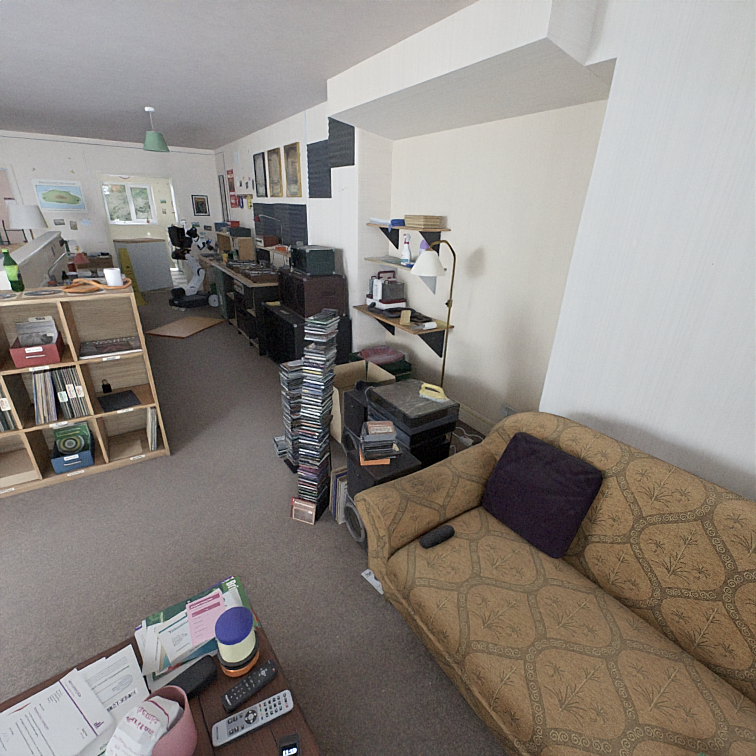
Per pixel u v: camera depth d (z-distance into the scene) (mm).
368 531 1646
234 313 5672
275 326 4132
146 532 2123
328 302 3763
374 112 2777
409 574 1479
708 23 1349
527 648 1219
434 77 2071
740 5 1277
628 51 1560
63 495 2365
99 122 4904
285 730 978
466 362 3193
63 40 2363
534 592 1410
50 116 4629
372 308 3538
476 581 1440
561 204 2269
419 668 1538
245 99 3588
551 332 2487
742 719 1066
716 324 1496
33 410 2455
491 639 1247
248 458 2768
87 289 2279
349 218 3623
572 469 1557
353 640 1630
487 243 2776
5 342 2303
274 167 4886
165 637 1133
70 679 1019
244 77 2957
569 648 1219
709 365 1539
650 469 1458
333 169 3693
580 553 1581
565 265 2322
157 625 1191
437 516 1682
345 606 1767
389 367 3437
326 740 1321
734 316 1446
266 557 1999
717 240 1444
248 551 2030
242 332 5158
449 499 1718
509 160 2498
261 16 1981
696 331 1553
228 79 3018
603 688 1115
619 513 1479
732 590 1218
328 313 2100
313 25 2061
